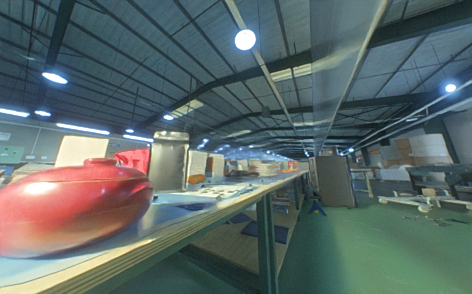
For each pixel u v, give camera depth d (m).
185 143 0.548
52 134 4.508
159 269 0.851
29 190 0.130
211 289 0.710
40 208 0.124
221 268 0.859
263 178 1.145
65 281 0.110
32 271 0.118
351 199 2.092
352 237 1.240
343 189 2.152
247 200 0.407
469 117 5.772
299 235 1.278
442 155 6.188
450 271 0.832
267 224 0.616
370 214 1.853
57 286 0.106
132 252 0.150
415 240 1.188
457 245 1.111
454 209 2.071
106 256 0.139
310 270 0.841
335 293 0.687
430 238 1.221
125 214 0.166
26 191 0.129
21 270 0.119
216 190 0.543
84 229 0.137
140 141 6.818
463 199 2.726
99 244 0.160
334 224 1.526
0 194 0.129
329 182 2.234
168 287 0.722
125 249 0.151
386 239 1.205
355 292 0.692
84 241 0.141
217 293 0.688
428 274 0.809
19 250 0.119
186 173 0.539
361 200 2.651
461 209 2.071
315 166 2.392
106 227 0.151
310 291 0.698
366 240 1.189
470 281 0.759
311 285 0.734
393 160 8.800
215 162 1.345
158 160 0.494
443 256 0.973
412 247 1.083
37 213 0.122
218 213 0.284
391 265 0.884
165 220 0.233
